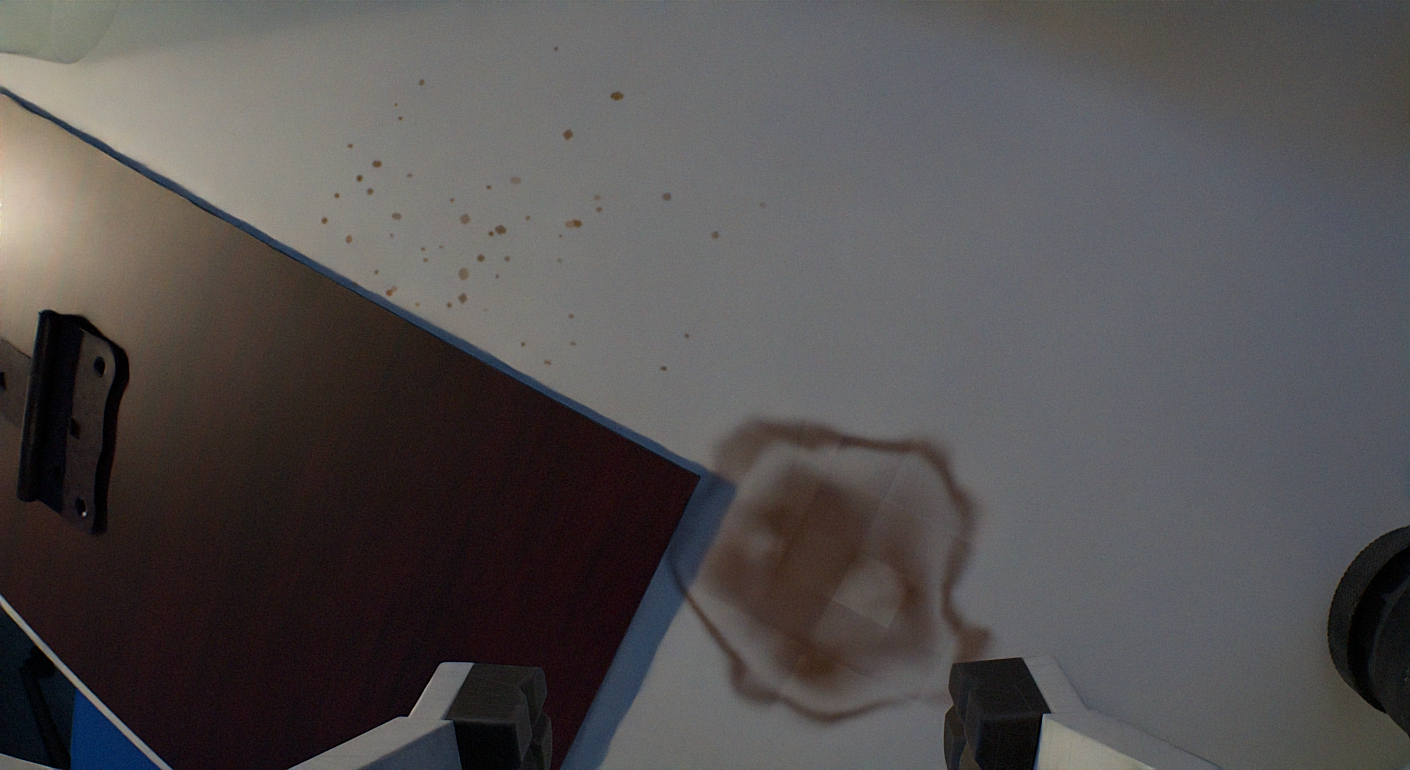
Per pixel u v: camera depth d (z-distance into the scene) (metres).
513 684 0.116
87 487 0.308
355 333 0.266
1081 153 0.206
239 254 0.280
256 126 0.279
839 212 0.225
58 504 0.315
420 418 0.261
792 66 0.227
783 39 0.227
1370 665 0.167
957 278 0.217
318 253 0.273
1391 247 0.182
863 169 0.223
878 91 0.220
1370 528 0.187
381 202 0.265
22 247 0.320
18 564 0.331
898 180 0.220
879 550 0.226
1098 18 0.202
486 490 0.255
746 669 0.238
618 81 0.241
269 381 0.278
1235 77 0.193
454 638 0.261
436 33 0.257
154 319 0.294
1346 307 0.187
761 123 0.230
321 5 0.270
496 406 0.253
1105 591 0.209
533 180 0.249
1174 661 0.204
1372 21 0.179
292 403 0.275
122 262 0.299
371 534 0.268
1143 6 0.199
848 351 0.226
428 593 0.263
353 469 0.269
